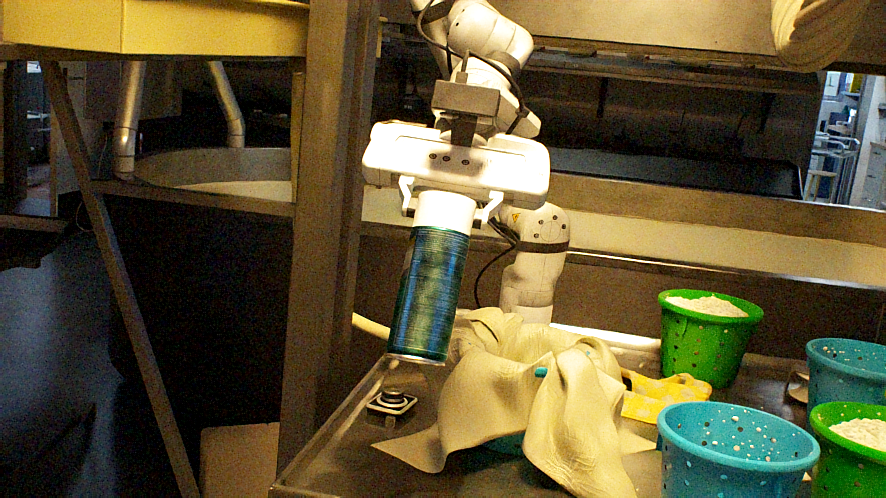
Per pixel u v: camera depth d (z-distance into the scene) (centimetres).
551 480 128.9
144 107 365.3
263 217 277.8
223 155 412.2
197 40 112.0
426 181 102.4
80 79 546.3
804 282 250.2
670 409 119.0
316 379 146.3
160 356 304.7
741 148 530.1
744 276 253.1
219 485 268.0
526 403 129.4
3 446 294.1
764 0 294.6
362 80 146.7
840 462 116.4
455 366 140.4
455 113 95.9
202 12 112.1
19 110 655.4
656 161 529.9
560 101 574.3
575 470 124.2
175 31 106.3
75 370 361.5
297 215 141.0
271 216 277.2
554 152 538.5
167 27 104.4
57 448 296.0
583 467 123.1
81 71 556.0
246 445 265.9
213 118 573.0
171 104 384.8
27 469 269.1
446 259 94.6
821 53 112.0
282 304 282.9
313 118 137.3
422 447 134.8
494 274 267.5
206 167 406.5
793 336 254.2
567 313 265.6
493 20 112.9
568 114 575.0
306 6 144.0
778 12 127.1
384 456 131.0
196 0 110.2
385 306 276.3
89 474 281.3
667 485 114.2
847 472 115.8
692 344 169.8
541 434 125.1
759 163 546.9
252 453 267.7
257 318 285.7
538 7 309.0
